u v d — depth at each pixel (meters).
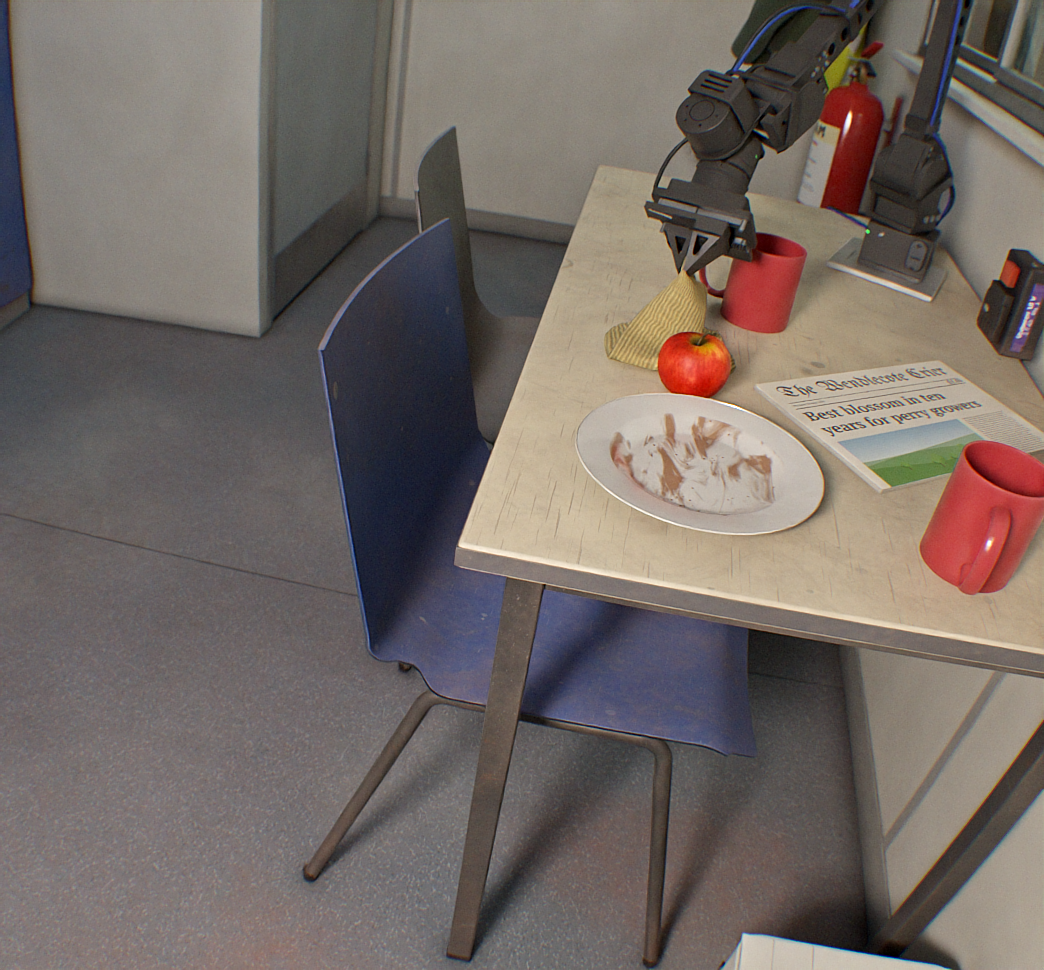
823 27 0.918
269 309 2.471
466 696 0.918
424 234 1.012
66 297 2.482
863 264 1.279
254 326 2.438
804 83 0.899
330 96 2.543
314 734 1.410
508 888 1.226
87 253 2.389
